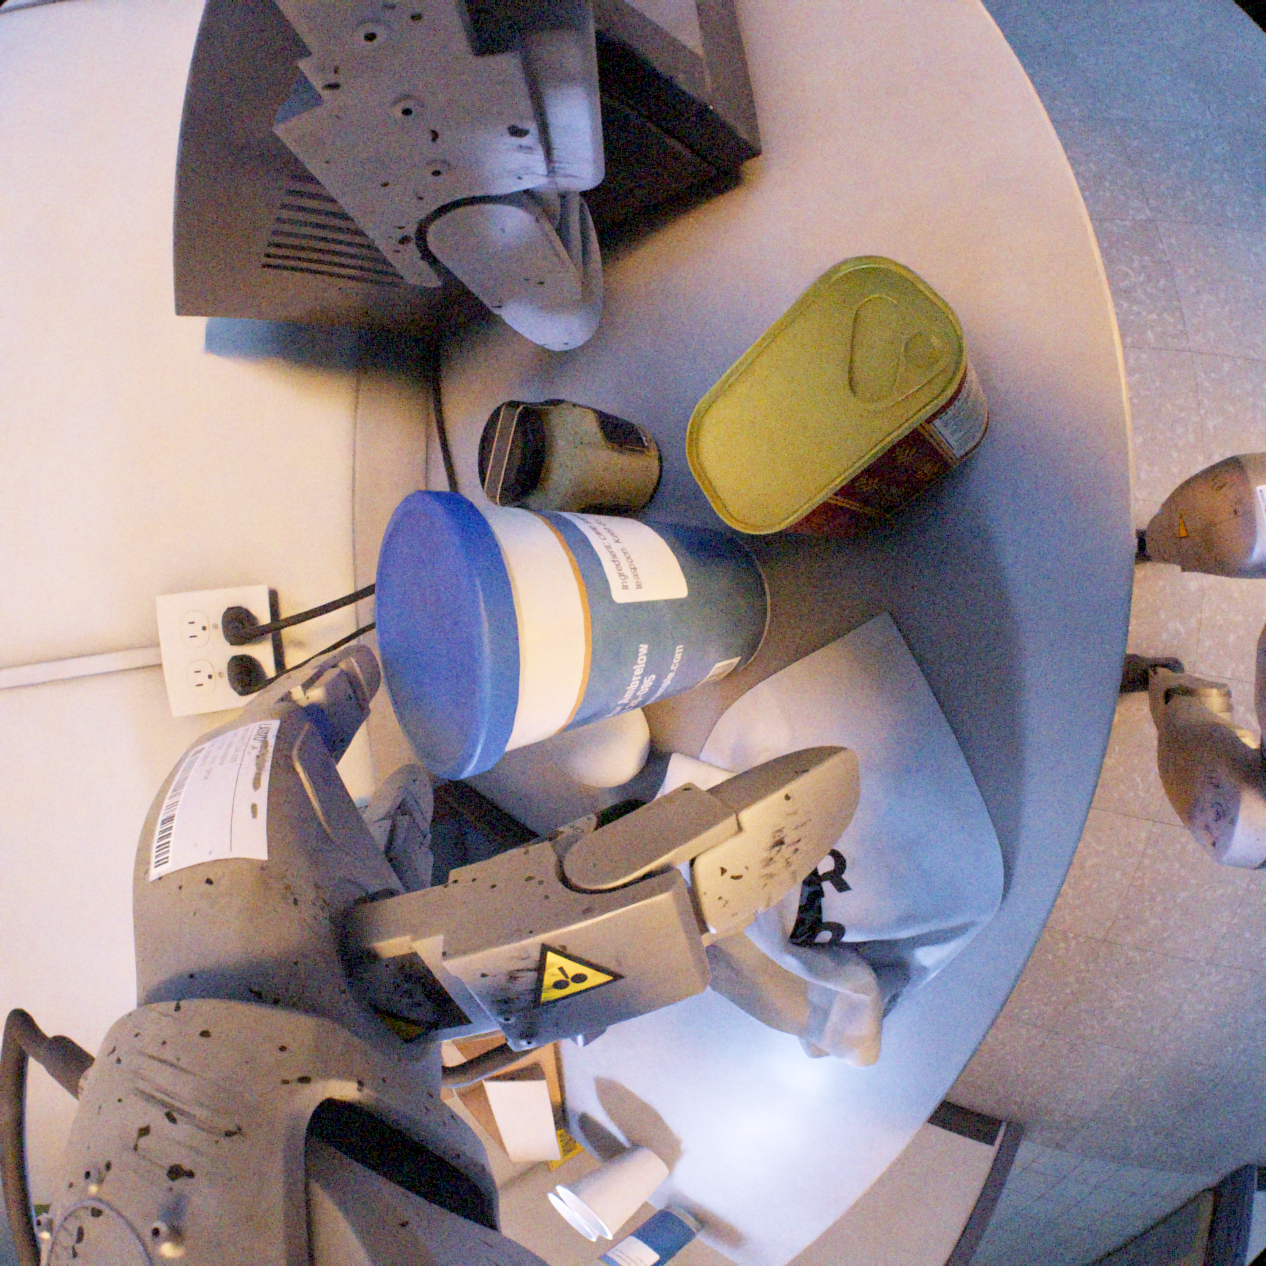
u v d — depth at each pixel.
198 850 0.056
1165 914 0.545
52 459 0.253
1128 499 0.124
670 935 0.065
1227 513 0.186
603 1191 0.337
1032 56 0.362
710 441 0.171
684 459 0.278
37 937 0.237
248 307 0.298
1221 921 0.432
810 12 0.138
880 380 0.124
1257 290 0.258
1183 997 0.458
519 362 0.383
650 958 0.065
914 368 0.115
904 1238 0.495
